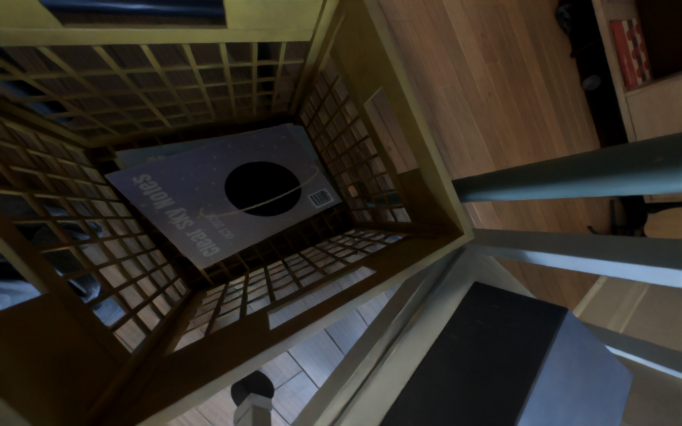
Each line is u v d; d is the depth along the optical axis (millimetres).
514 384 195
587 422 225
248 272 367
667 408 558
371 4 175
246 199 344
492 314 254
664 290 850
